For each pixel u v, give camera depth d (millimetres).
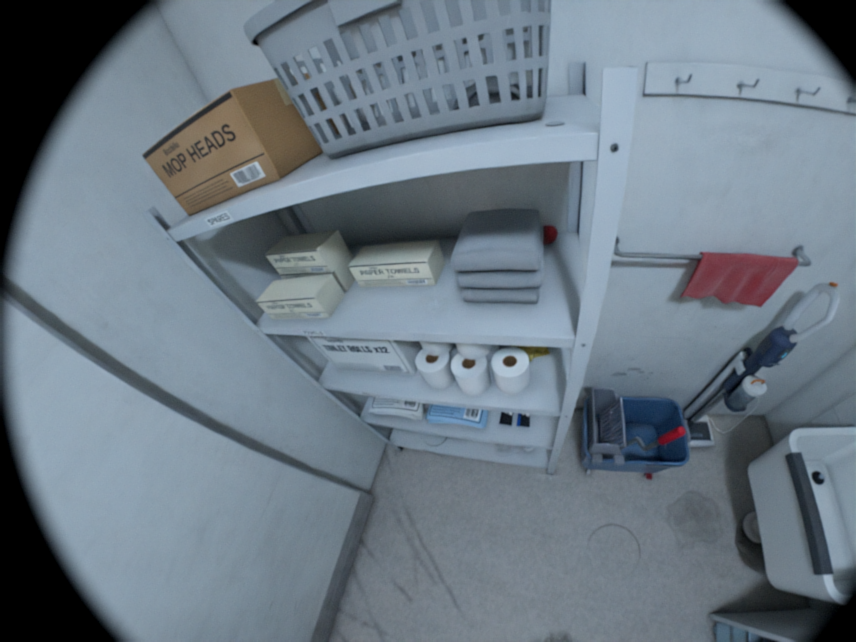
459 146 279
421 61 428
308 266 682
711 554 935
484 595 1049
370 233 878
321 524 1039
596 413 1307
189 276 614
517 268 492
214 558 596
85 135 330
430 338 587
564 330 510
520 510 1272
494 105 294
